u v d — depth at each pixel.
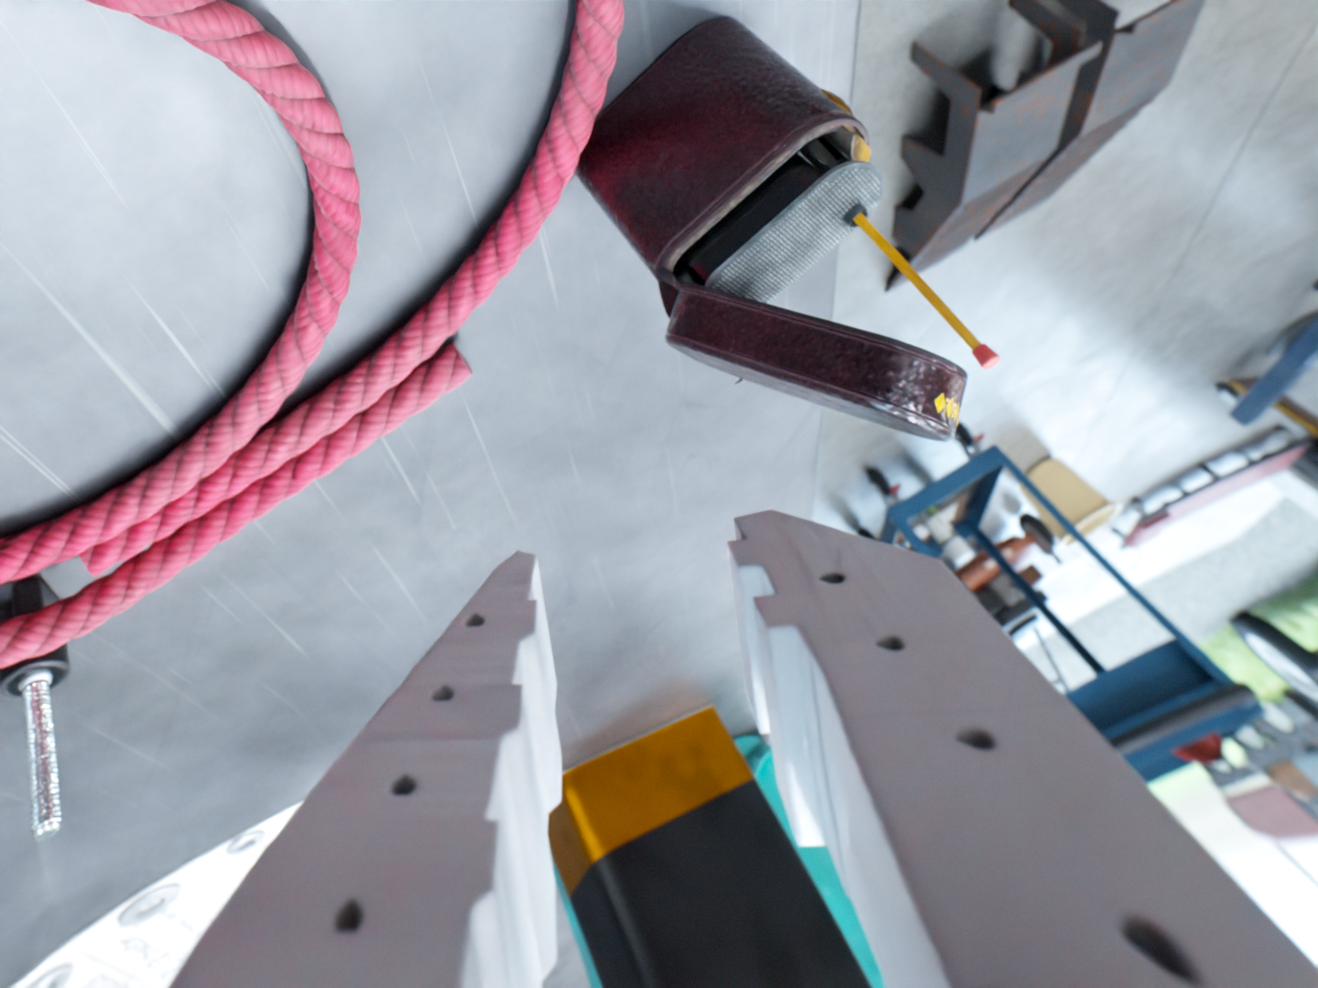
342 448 0.227
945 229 2.120
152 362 0.198
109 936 0.374
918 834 0.056
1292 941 0.053
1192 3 1.862
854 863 0.071
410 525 0.281
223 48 0.149
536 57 0.190
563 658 0.399
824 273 0.290
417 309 0.223
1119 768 0.060
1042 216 2.588
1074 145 2.067
